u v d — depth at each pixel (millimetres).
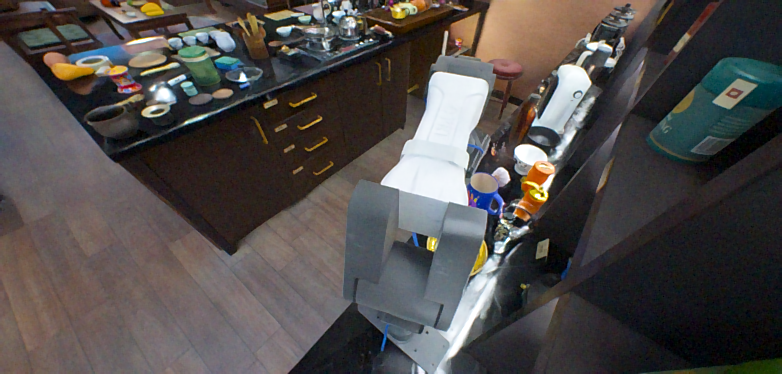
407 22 1698
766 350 145
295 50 1354
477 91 260
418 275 196
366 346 505
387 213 162
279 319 1280
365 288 198
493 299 579
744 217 115
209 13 4214
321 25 1733
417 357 488
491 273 619
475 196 678
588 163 503
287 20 1761
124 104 1009
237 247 1521
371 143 2042
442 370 486
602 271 182
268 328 1251
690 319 162
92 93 1047
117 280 1360
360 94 1654
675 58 348
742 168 115
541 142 1076
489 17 2449
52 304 1267
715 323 154
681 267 146
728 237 123
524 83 2617
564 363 179
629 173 315
